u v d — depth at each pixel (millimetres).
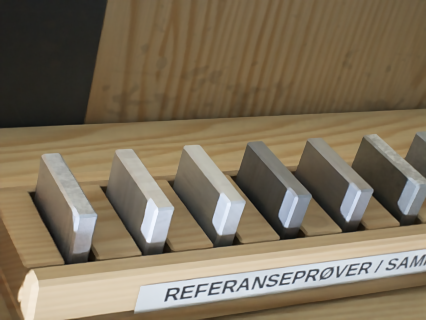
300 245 383
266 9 506
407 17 551
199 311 378
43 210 371
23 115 485
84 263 346
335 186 406
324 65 549
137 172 370
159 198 357
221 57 515
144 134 505
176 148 499
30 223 361
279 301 395
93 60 481
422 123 584
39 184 373
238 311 388
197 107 531
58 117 495
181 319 376
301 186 385
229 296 379
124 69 494
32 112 486
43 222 363
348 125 561
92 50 476
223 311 384
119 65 491
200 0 485
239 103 542
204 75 518
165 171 412
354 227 405
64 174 358
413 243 407
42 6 449
